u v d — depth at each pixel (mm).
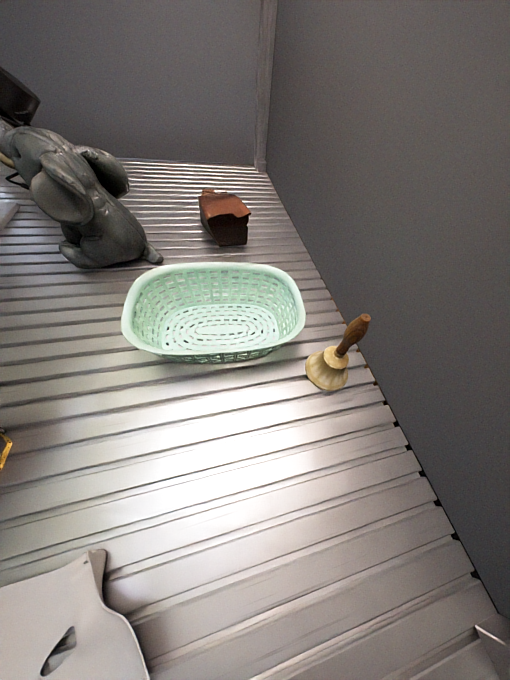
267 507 284
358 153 381
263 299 470
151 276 384
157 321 408
